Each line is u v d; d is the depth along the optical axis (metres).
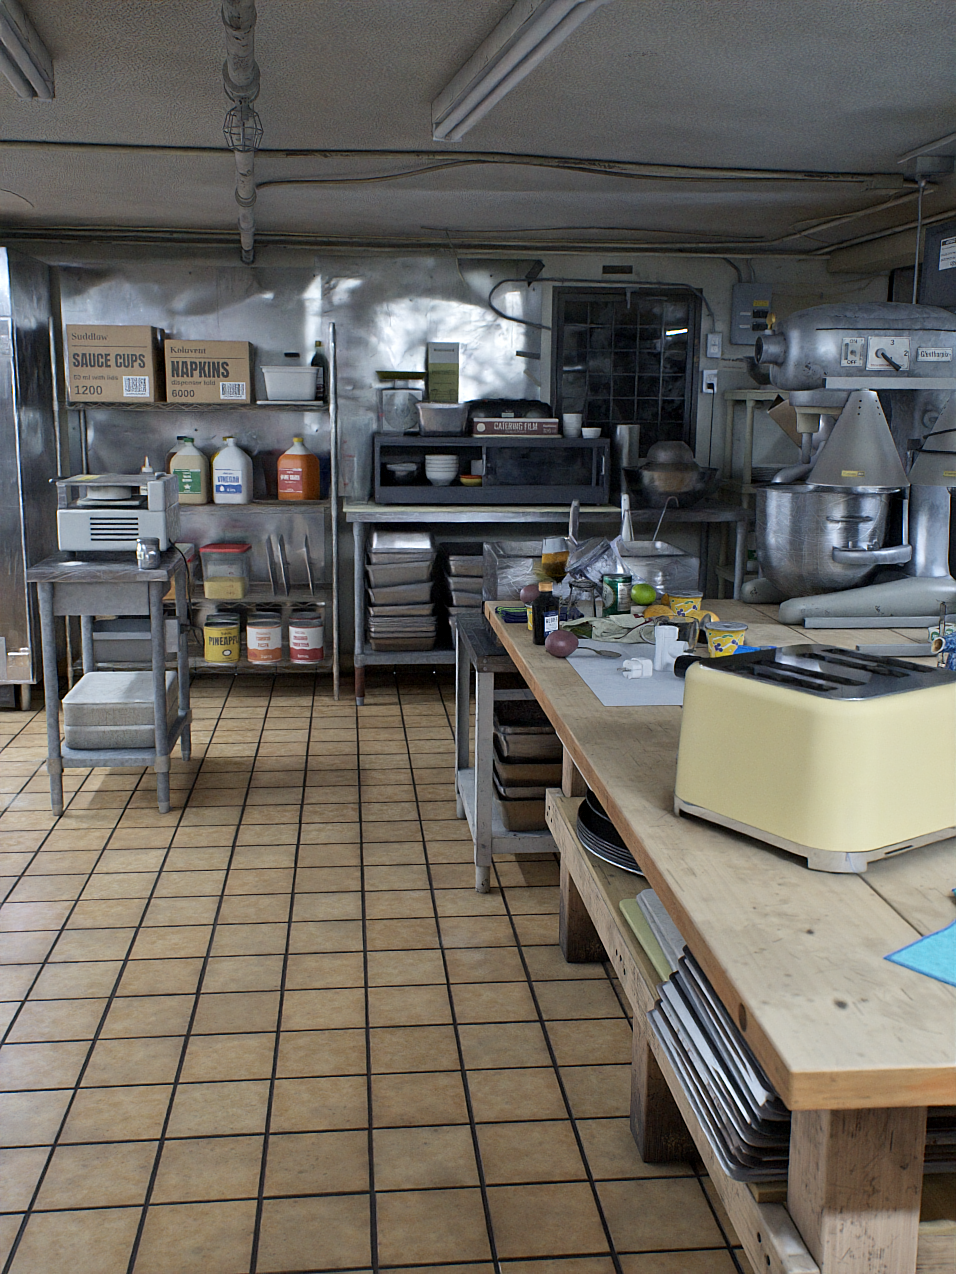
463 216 5.122
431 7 2.327
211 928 3.421
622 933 2.386
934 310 3.129
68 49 2.656
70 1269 2.111
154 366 5.630
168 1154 2.422
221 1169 2.377
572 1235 2.202
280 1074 2.702
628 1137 2.488
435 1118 2.545
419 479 6.194
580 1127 2.519
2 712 5.649
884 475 2.778
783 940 1.343
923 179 3.679
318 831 4.172
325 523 6.334
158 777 4.308
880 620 3.107
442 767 4.889
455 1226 2.222
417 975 3.158
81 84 2.961
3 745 5.135
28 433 5.530
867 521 3.143
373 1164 2.396
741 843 1.628
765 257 6.212
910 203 4.697
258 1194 2.306
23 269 5.486
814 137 3.486
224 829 4.184
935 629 2.941
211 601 6.343
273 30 2.489
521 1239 2.190
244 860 3.912
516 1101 2.608
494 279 6.180
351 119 3.298
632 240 5.868
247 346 5.604
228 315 6.092
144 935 3.376
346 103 3.114
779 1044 1.130
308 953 3.281
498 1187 2.330
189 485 5.707
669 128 3.375
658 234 5.659
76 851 3.978
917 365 3.115
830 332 3.081
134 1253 2.154
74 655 6.337
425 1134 2.491
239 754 5.036
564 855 2.997
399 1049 2.807
